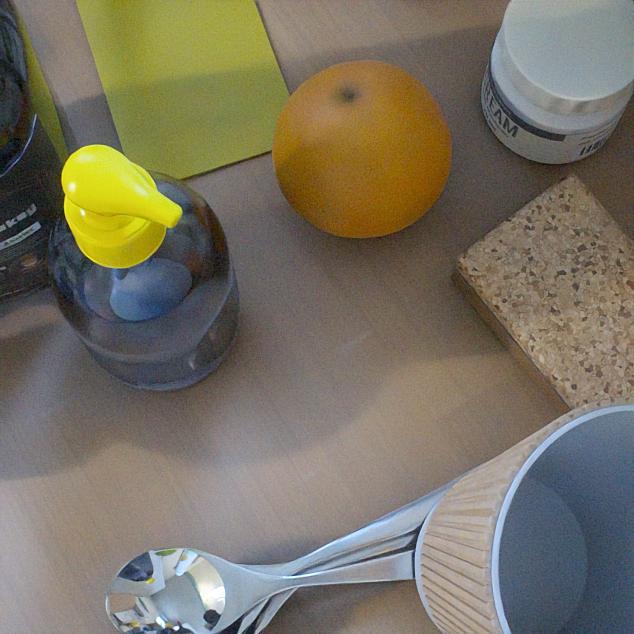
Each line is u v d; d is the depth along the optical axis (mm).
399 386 497
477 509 376
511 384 498
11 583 476
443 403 496
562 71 465
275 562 479
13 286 478
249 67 532
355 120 455
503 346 502
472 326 504
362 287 508
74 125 527
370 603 475
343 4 542
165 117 525
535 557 470
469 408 495
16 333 503
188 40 535
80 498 485
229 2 541
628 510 444
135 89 527
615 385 470
